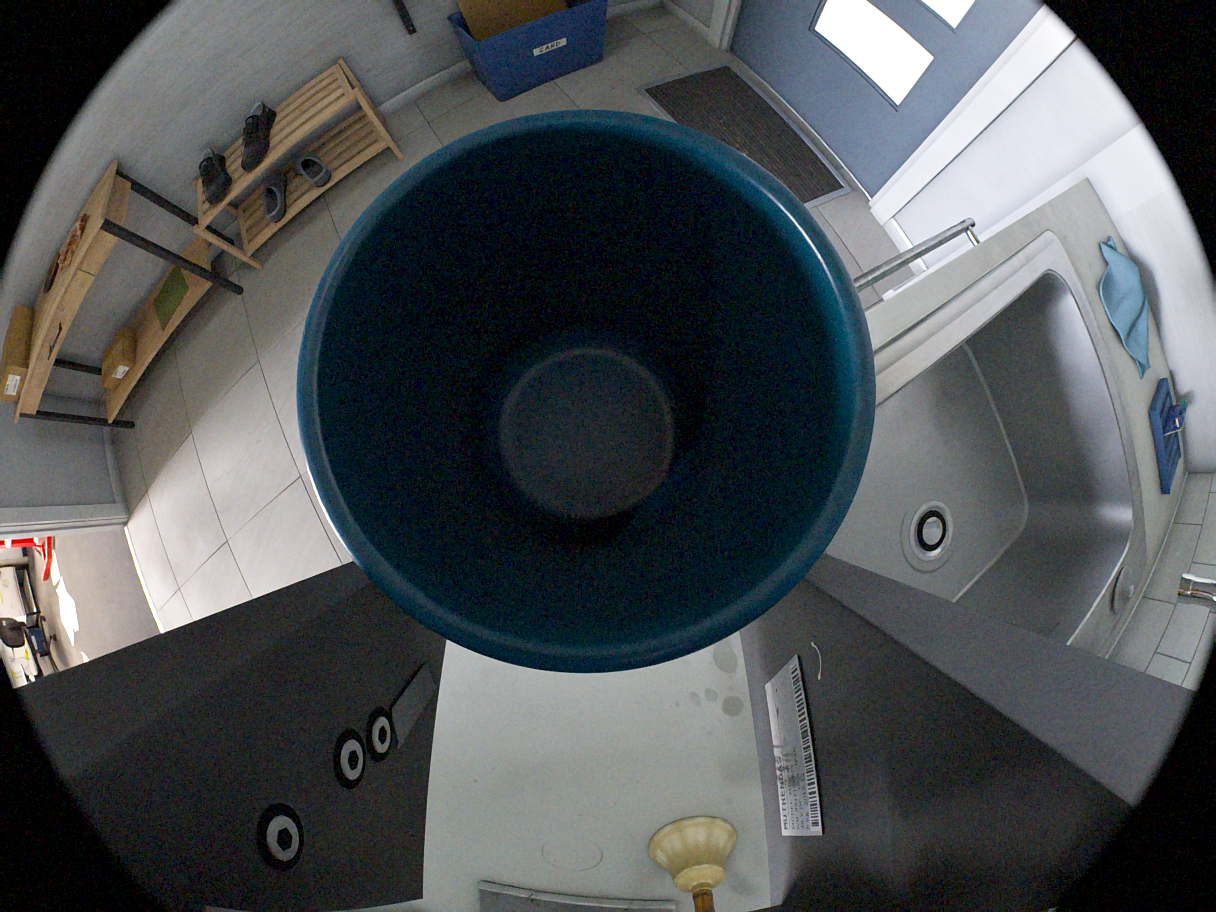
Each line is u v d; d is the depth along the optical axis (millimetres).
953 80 596
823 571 60
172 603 1263
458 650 337
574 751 333
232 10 398
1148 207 207
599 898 326
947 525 574
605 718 333
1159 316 304
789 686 59
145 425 1283
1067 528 463
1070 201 331
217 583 1258
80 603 1287
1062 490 476
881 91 853
